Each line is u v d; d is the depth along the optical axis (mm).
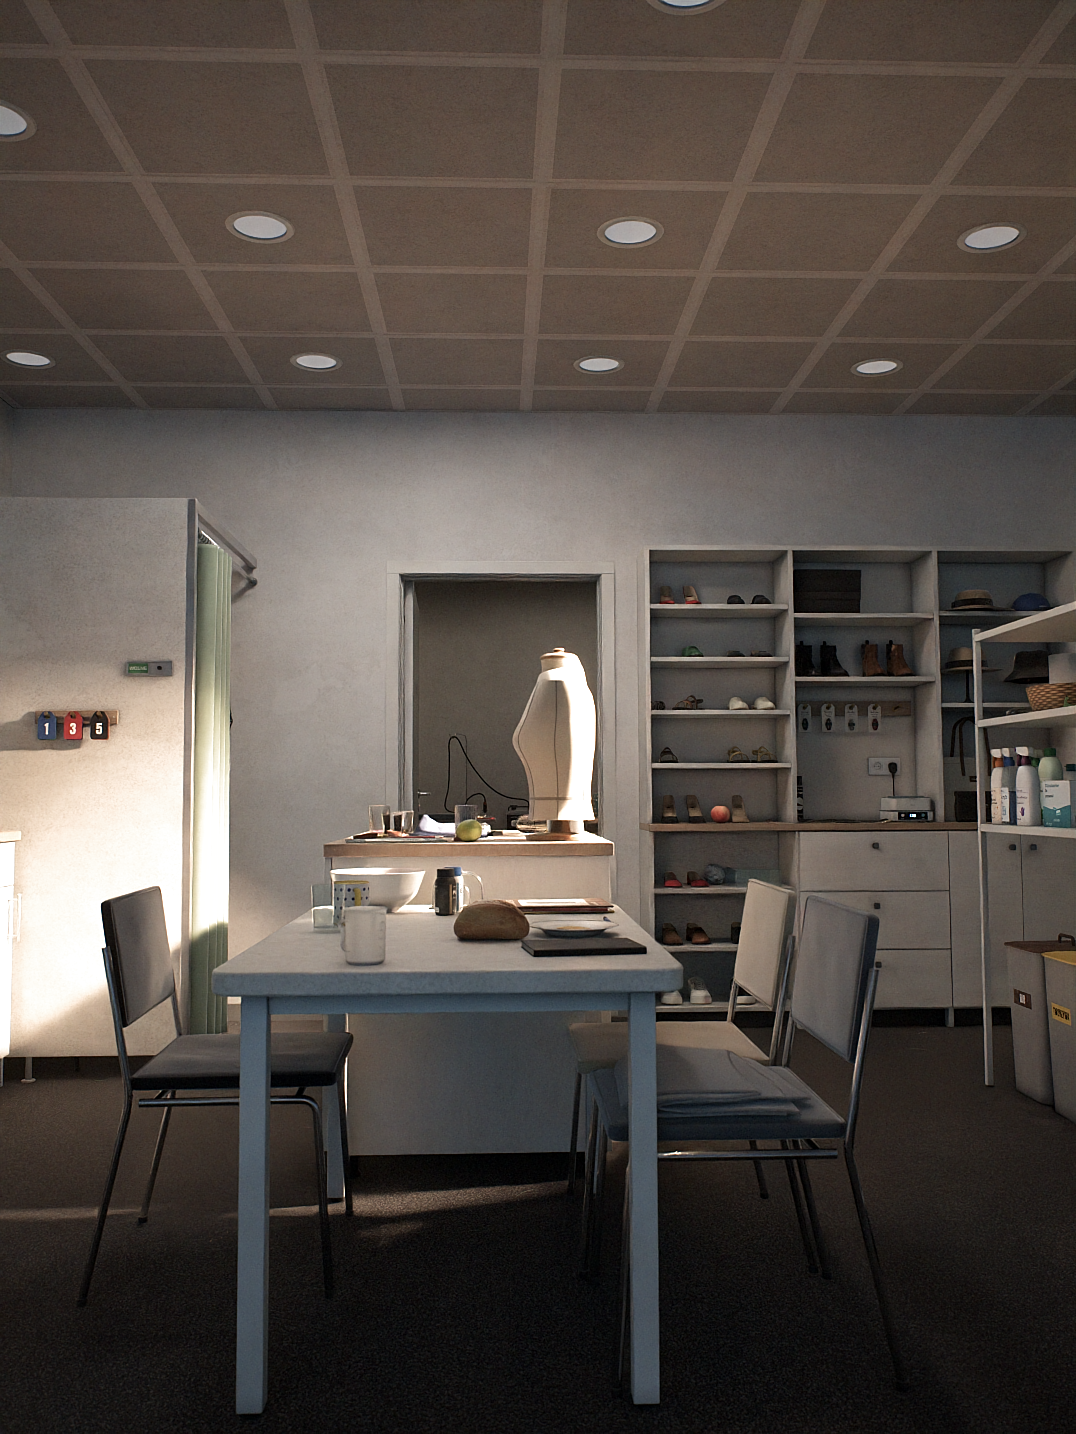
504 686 10255
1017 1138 3564
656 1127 2027
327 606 5632
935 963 5258
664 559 5633
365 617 5636
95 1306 2417
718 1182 3172
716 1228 2836
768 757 5534
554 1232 2815
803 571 5478
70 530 4462
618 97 3146
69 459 5631
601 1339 2261
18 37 2887
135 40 2900
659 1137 2096
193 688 4446
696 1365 2156
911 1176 3215
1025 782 3952
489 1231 2823
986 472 5802
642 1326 2003
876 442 5790
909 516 5772
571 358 5027
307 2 2764
